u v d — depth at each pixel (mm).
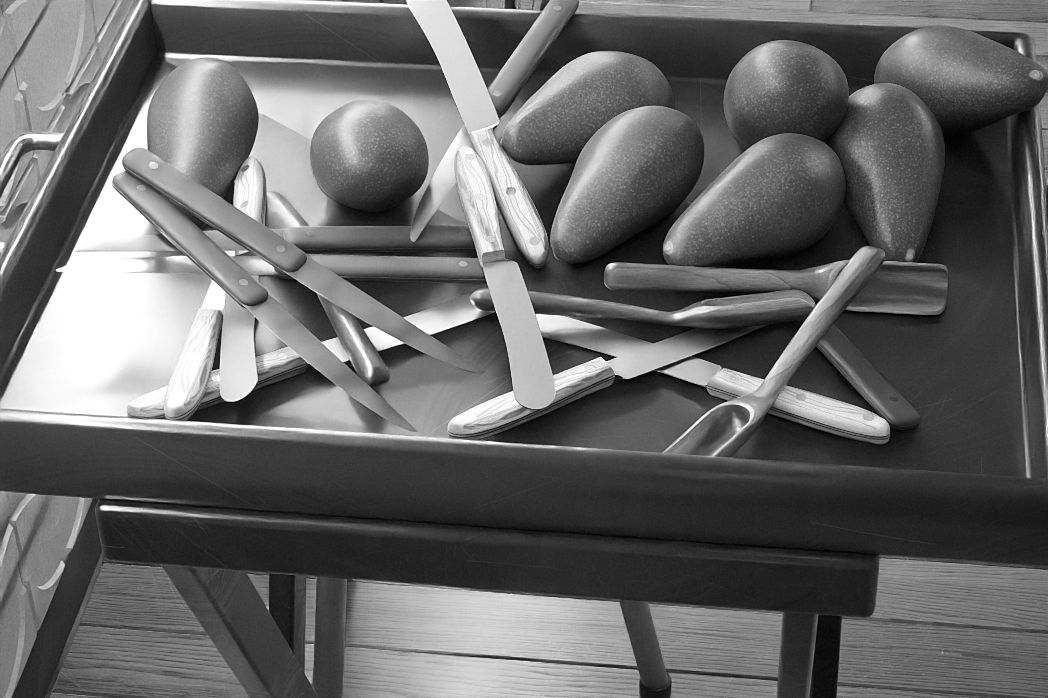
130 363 1219
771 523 1098
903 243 1255
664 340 1215
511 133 1308
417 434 1168
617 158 1264
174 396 1155
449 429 1149
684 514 1102
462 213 1320
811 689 1488
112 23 2232
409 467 1107
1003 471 1134
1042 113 2909
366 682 2167
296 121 1401
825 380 1193
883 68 1345
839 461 1143
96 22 2184
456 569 1137
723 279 1235
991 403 1175
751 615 2224
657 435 1162
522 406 1159
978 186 1328
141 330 1241
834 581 1108
